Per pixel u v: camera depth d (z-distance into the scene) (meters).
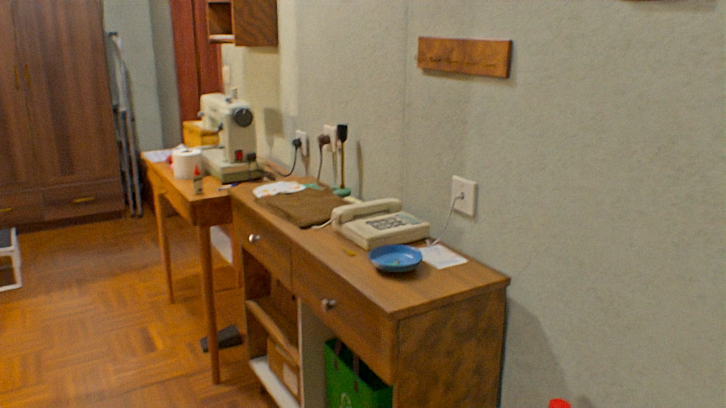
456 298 1.181
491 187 1.305
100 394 2.128
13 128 3.482
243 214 1.837
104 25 4.017
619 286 1.049
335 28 1.815
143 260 3.327
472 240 1.392
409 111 1.537
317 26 1.919
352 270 1.282
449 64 1.347
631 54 0.958
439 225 1.499
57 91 3.551
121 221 3.972
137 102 4.266
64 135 3.637
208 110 2.246
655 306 0.991
